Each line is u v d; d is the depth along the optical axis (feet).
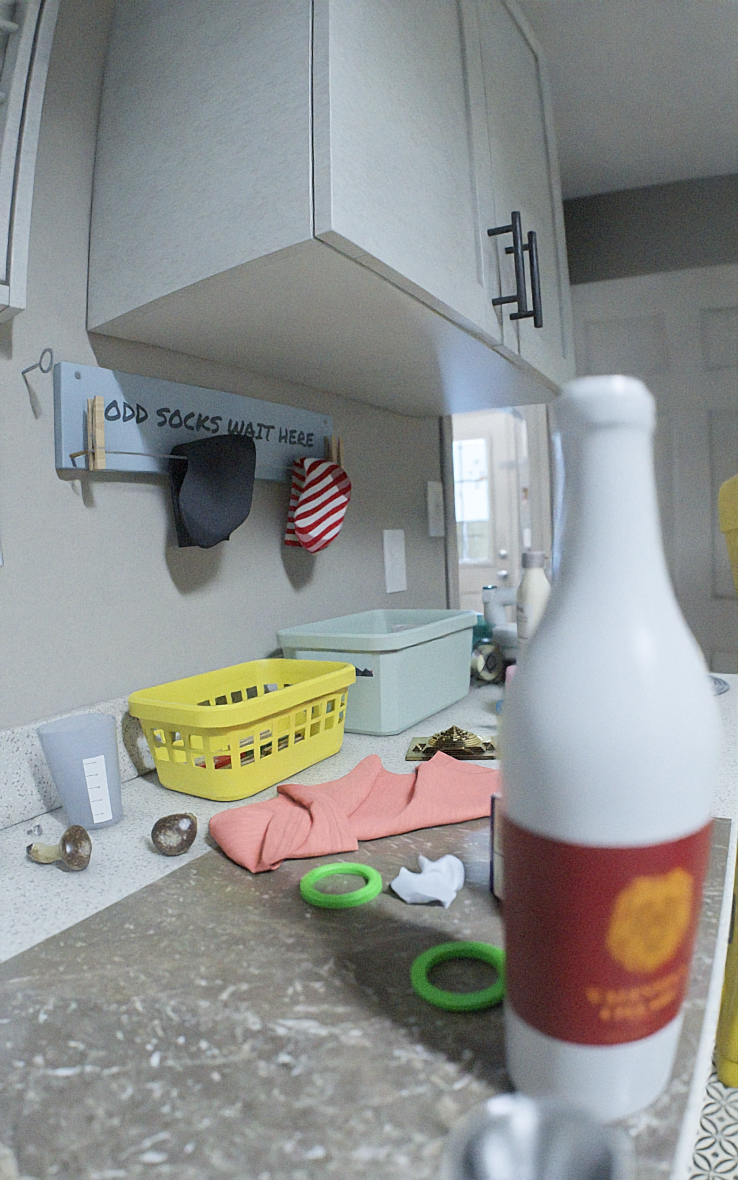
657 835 0.650
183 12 1.584
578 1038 0.710
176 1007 1.009
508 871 0.760
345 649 2.626
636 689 0.644
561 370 3.348
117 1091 0.800
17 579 1.854
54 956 1.131
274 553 2.979
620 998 0.688
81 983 1.054
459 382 3.187
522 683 0.722
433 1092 0.823
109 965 1.118
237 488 2.349
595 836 0.656
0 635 1.810
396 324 2.256
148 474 2.301
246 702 1.925
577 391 0.672
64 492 1.986
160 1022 0.966
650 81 4.442
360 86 1.532
